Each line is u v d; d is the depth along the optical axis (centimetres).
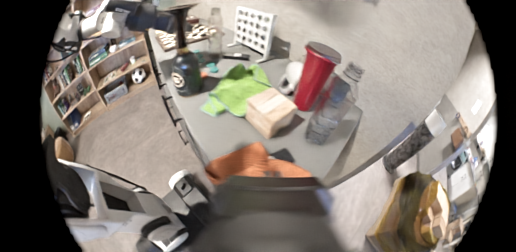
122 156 87.2
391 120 37.7
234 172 23.1
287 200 9.7
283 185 11.8
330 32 41.1
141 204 25.8
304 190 11.2
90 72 65.7
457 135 60.0
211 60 48.5
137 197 26.5
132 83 140.7
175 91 35.1
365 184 117.8
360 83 42.1
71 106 51.3
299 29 48.9
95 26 11.3
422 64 22.3
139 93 142.9
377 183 119.2
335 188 113.0
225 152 26.9
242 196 10.2
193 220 65.6
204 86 38.3
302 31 48.5
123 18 16.2
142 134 109.5
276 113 27.8
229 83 40.4
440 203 40.7
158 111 132.4
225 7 70.9
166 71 40.6
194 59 29.6
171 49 50.9
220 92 33.8
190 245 53.6
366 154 50.8
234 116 33.2
